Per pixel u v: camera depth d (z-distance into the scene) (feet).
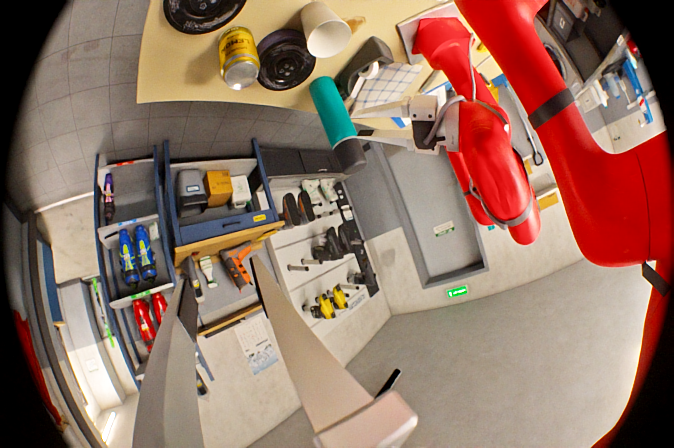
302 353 0.202
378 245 10.721
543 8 2.133
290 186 7.826
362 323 9.144
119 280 3.304
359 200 11.016
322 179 8.581
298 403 5.761
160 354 0.179
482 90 1.153
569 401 1.248
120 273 3.377
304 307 6.711
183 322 0.262
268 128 5.875
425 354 6.182
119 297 3.099
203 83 1.095
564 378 1.809
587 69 1.902
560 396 1.553
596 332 1.768
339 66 1.553
